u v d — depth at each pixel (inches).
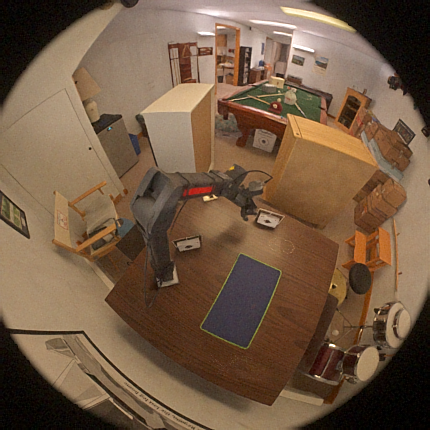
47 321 11.72
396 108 49.81
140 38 57.61
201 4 47.99
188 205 31.78
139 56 66.71
